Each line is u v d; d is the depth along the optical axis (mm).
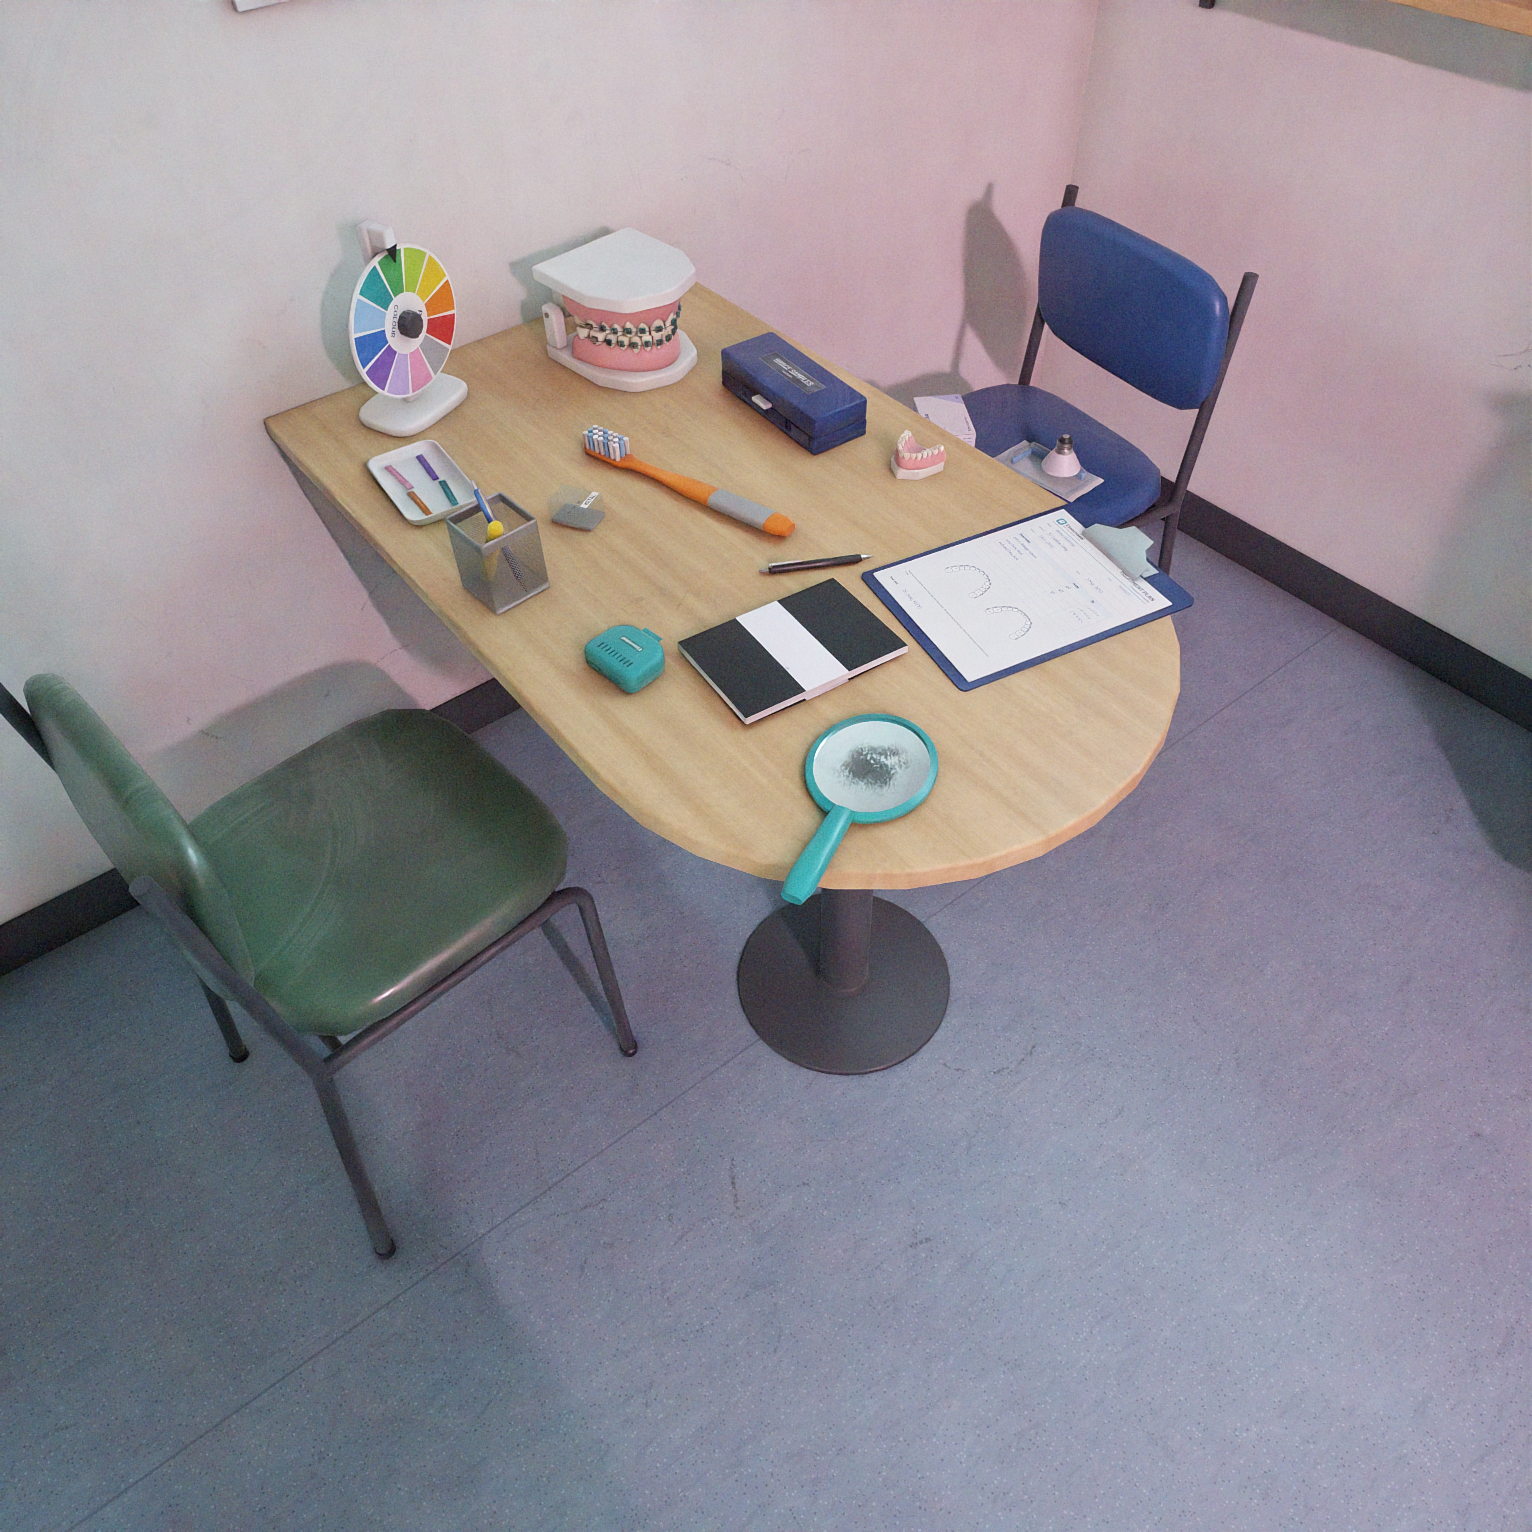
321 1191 1714
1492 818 2120
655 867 2094
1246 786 2185
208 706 1933
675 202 1937
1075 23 2256
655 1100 1796
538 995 1925
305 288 1649
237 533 1793
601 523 1523
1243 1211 1661
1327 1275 1600
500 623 1396
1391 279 2073
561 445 1646
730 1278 1618
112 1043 1885
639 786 1218
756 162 1990
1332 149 2049
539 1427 1501
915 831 1169
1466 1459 1451
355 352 1554
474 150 1685
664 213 1936
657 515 1531
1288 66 2042
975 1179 1702
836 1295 1599
